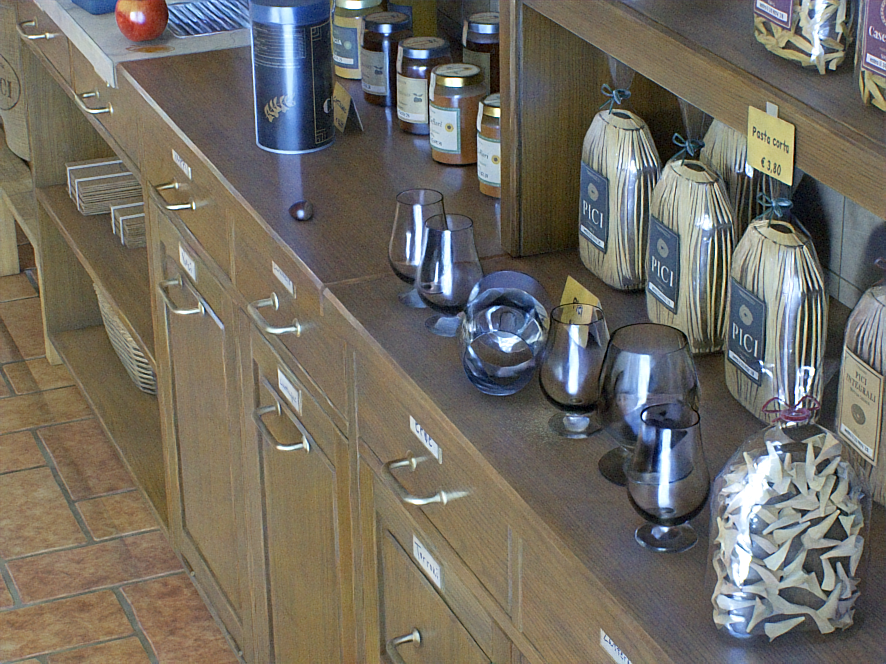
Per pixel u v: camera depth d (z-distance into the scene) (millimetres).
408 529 2291
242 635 3090
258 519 2887
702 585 1755
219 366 2957
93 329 4182
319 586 2669
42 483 3844
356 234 2471
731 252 2118
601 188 2278
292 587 2792
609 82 2357
